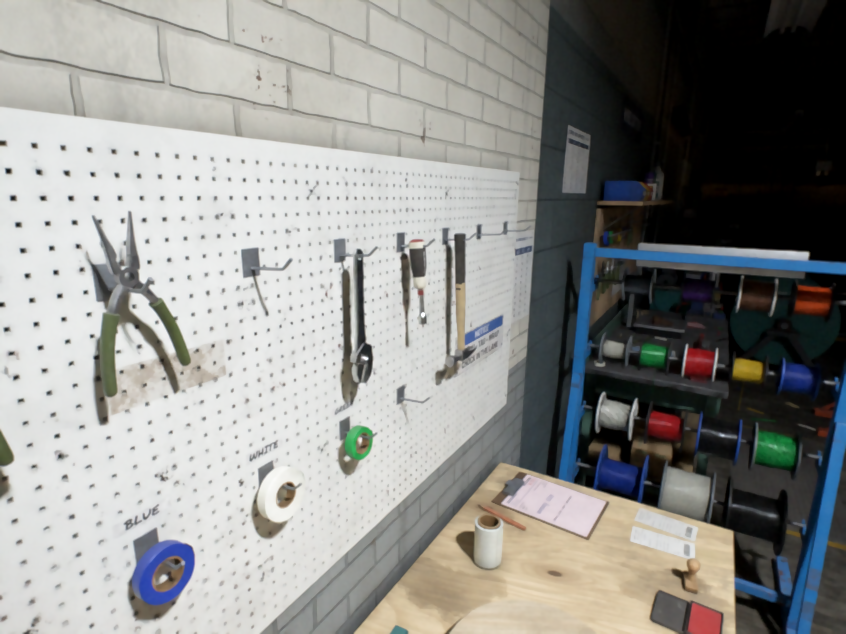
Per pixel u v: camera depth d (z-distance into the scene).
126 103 0.587
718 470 3.459
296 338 0.842
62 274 0.527
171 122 0.637
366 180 0.947
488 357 1.612
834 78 11.548
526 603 1.172
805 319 5.067
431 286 1.221
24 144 0.484
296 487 0.786
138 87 0.596
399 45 1.027
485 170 1.399
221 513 0.755
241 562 0.804
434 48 1.143
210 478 0.728
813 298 1.994
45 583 0.554
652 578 1.319
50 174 0.506
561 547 1.432
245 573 0.815
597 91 2.468
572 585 1.292
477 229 1.402
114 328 0.532
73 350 0.546
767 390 4.912
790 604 2.123
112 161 0.554
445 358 1.342
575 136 2.230
